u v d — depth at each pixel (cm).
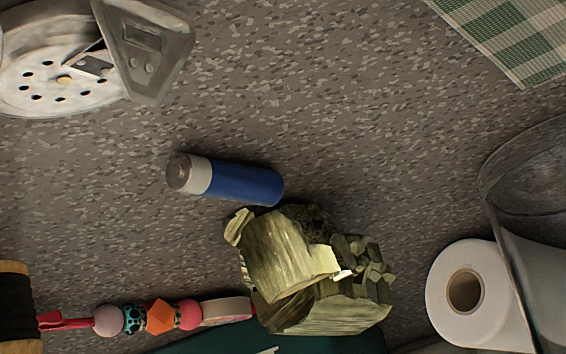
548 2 48.6
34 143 50.3
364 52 50.0
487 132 58.8
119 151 52.4
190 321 67.5
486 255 68.1
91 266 61.8
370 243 62.0
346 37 48.7
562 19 49.9
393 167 59.8
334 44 48.9
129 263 62.6
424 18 48.7
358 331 62.5
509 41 50.2
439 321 69.4
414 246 69.2
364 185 60.8
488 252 68.0
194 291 67.7
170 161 53.7
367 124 55.4
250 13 45.7
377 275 60.5
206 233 61.5
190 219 59.7
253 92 50.7
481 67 53.2
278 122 53.4
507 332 67.8
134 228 59.2
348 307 59.9
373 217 64.4
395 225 66.0
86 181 54.1
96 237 59.1
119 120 50.2
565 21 50.1
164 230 60.1
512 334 68.2
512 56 51.4
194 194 53.9
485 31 49.0
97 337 70.3
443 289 69.5
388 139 57.1
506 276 67.2
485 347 68.7
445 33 50.1
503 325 67.2
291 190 59.5
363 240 61.3
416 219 65.9
